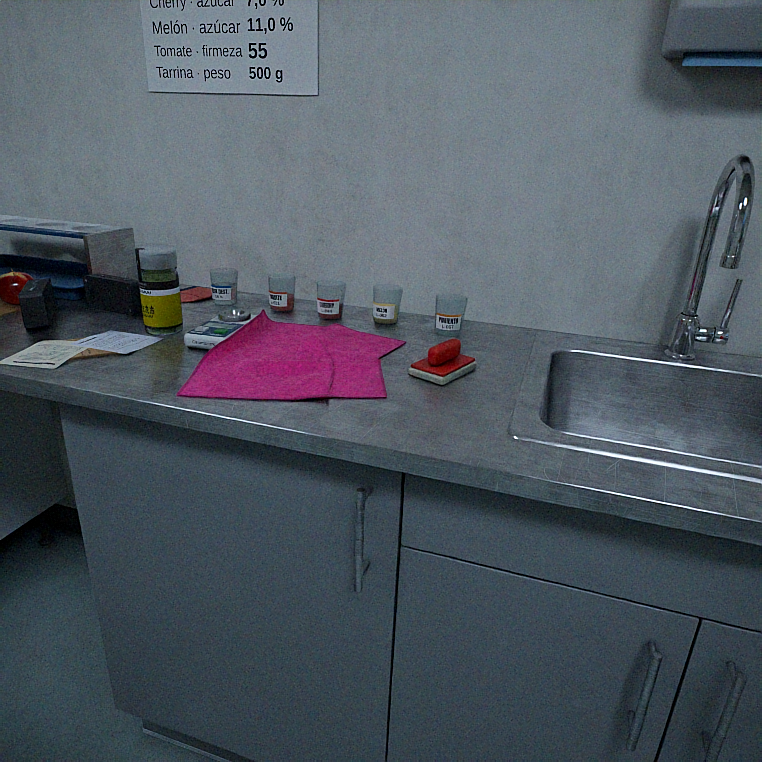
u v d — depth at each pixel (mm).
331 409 837
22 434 1716
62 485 1891
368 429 784
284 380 921
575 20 1036
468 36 1097
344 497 836
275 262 1388
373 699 964
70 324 1149
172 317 1101
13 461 1701
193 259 1456
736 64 922
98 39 1330
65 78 1390
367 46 1158
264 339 1104
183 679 1108
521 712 874
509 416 839
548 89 1086
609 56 1039
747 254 1080
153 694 1156
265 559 929
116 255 1353
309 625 950
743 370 1051
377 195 1256
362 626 914
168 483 937
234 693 1074
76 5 1317
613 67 1043
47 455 1815
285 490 866
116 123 1390
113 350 1011
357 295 1352
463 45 1105
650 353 1119
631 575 737
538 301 1228
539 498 695
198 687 1102
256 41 1217
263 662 1018
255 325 1123
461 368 972
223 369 956
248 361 975
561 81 1075
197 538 960
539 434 785
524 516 755
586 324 1214
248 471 875
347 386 910
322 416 815
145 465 939
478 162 1169
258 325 1136
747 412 1056
